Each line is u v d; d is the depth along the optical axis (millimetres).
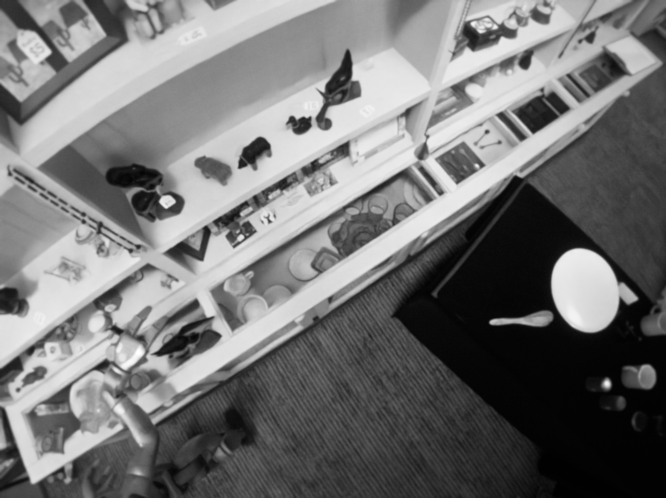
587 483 1225
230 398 1737
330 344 1817
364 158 1208
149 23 437
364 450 1657
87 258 830
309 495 1591
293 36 783
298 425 1697
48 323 779
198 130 866
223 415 1711
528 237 1197
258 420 1704
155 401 1018
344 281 1129
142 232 849
